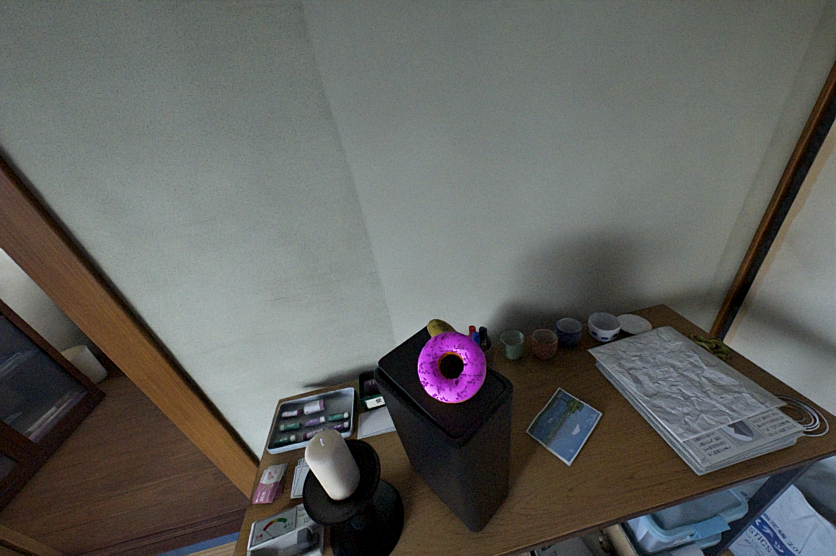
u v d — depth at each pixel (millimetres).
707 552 999
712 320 1189
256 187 649
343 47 560
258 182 645
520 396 791
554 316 1013
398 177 694
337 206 701
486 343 883
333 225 721
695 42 669
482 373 429
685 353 768
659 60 674
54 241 614
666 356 769
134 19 492
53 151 556
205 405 907
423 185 714
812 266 888
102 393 2087
